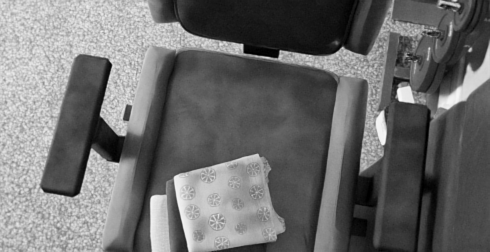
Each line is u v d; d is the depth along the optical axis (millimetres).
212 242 1088
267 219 1120
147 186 1157
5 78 1737
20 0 1805
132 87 1720
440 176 964
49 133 1689
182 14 1110
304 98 1192
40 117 1703
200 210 1105
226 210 1106
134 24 1774
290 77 1204
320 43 1108
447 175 935
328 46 1116
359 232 1238
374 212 1338
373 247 1286
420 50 1618
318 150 1164
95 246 1601
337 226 1108
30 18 1788
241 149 1172
